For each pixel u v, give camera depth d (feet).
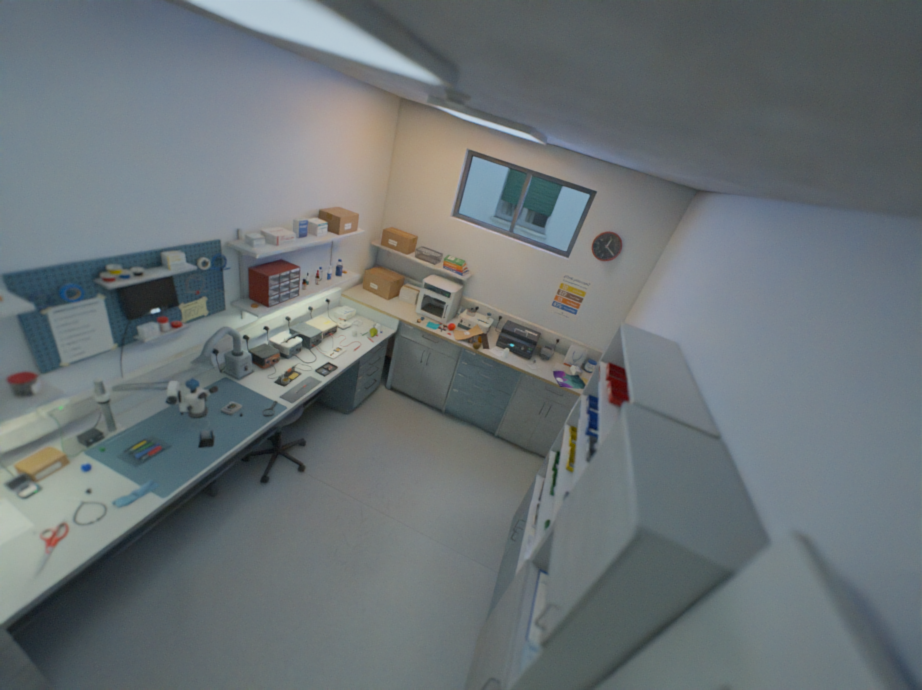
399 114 10.763
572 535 4.102
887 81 0.935
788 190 3.678
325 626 6.736
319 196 9.026
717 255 6.296
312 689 5.987
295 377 8.415
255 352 8.305
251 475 8.825
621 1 0.965
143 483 5.552
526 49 1.689
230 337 7.932
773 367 3.723
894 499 2.191
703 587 2.718
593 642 3.400
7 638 4.193
